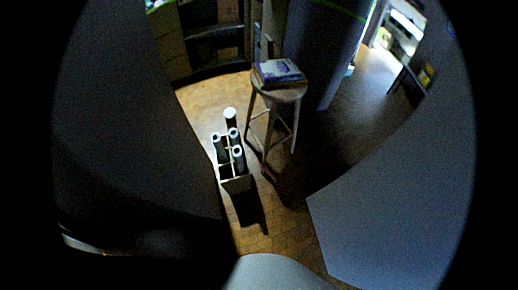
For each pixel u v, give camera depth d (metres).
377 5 1.936
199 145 0.729
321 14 0.539
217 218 0.736
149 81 0.259
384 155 0.296
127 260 0.378
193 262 0.677
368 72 2.111
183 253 0.694
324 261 0.733
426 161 0.146
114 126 0.129
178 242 0.724
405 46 3.721
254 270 0.454
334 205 0.600
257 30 1.163
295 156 1.109
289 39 0.649
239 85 1.461
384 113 1.544
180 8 0.901
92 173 0.069
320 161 1.102
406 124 0.205
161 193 0.258
